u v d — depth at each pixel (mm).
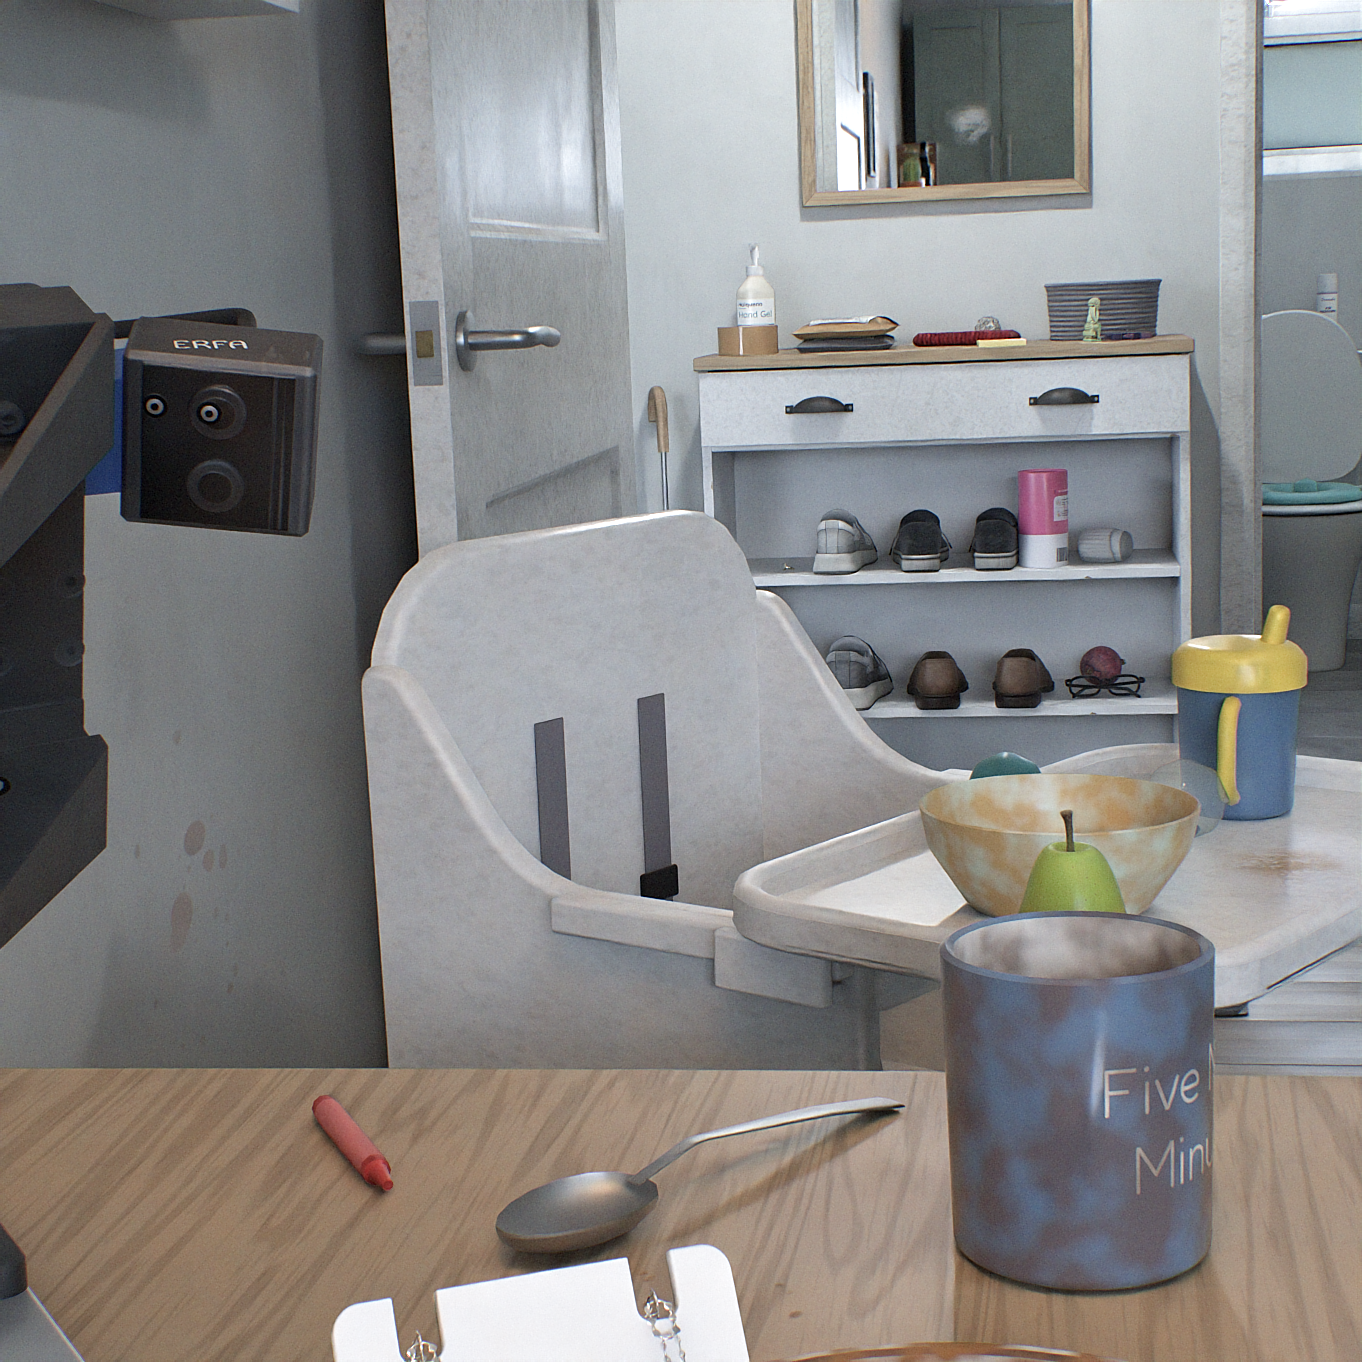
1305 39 6774
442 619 1373
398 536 2357
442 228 2049
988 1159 735
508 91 2351
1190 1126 730
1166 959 771
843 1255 765
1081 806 1237
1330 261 6697
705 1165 847
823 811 1591
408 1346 713
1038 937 787
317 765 2087
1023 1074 721
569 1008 1287
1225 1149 844
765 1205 808
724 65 4407
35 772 491
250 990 1907
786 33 4383
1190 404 4389
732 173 4436
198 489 557
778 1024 1202
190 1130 906
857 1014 1173
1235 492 4389
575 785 1472
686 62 4416
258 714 1936
